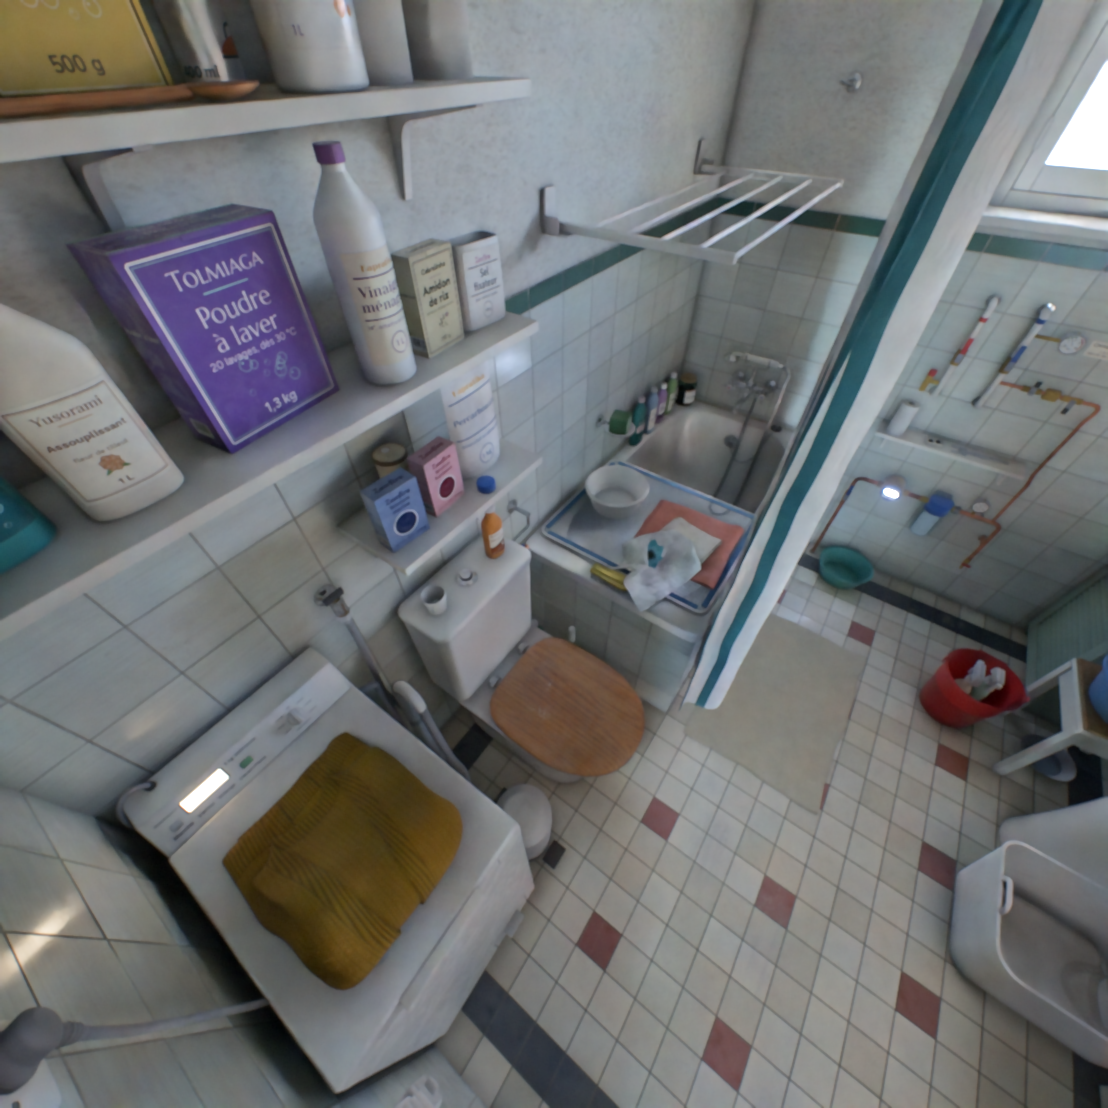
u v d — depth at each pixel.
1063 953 1.359
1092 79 1.264
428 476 0.922
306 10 0.448
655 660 1.668
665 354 2.059
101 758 0.792
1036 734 1.778
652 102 1.249
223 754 0.895
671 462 2.458
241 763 0.900
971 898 1.382
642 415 1.998
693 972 1.353
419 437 1.072
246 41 0.568
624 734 1.365
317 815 0.839
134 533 0.520
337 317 0.805
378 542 0.951
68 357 0.442
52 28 0.372
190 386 0.547
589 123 1.094
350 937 0.660
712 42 1.355
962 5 1.243
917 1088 1.203
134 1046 0.495
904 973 1.351
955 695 1.714
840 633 2.117
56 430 0.456
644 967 1.361
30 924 0.519
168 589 0.762
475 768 1.734
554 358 1.376
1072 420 1.604
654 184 1.426
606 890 1.484
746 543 1.212
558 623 1.933
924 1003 1.308
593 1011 1.300
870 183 1.546
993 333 1.588
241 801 0.865
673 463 2.469
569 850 1.557
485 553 1.363
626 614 1.597
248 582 0.875
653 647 1.624
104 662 0.731
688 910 1.449
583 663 1.520
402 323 0.698
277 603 0.950
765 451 2.220
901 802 1.650
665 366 2.121
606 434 1.912
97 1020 0.485
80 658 0.701
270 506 0.845
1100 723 1.429
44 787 0.738
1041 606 2.020
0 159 0.334
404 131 0.734
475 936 0.975
